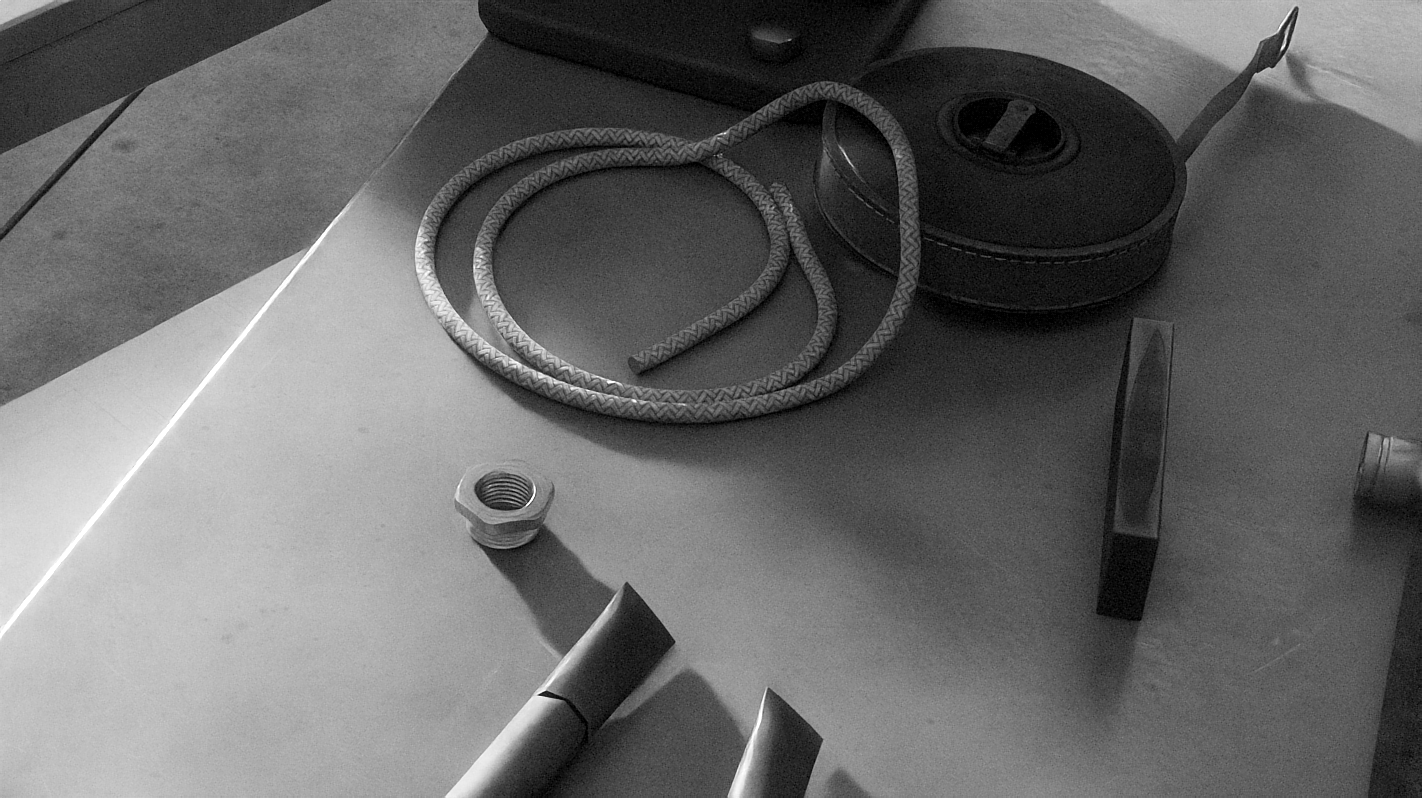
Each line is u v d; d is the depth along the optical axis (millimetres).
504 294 916
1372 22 1058
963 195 909
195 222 2313
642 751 782
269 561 824
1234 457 882
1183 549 852
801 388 884
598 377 881
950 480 867
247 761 770
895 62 967
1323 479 878
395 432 866
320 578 821
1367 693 814
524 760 755
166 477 846
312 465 854
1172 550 851
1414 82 1032
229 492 843
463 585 822
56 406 1770
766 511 852
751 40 989
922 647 816
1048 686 809
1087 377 905
